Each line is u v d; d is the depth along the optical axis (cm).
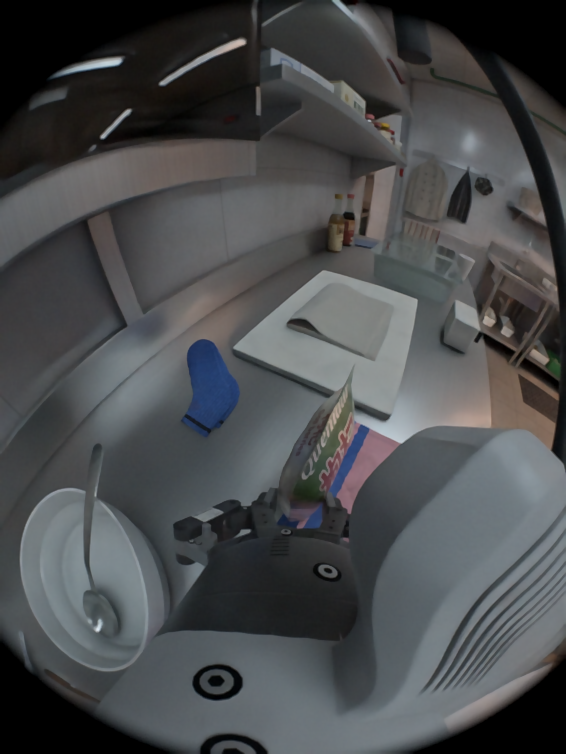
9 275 13.5
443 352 47.9
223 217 45.5
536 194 76.0
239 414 36.6
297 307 53.8
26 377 21.8
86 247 23.8
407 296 61.0
